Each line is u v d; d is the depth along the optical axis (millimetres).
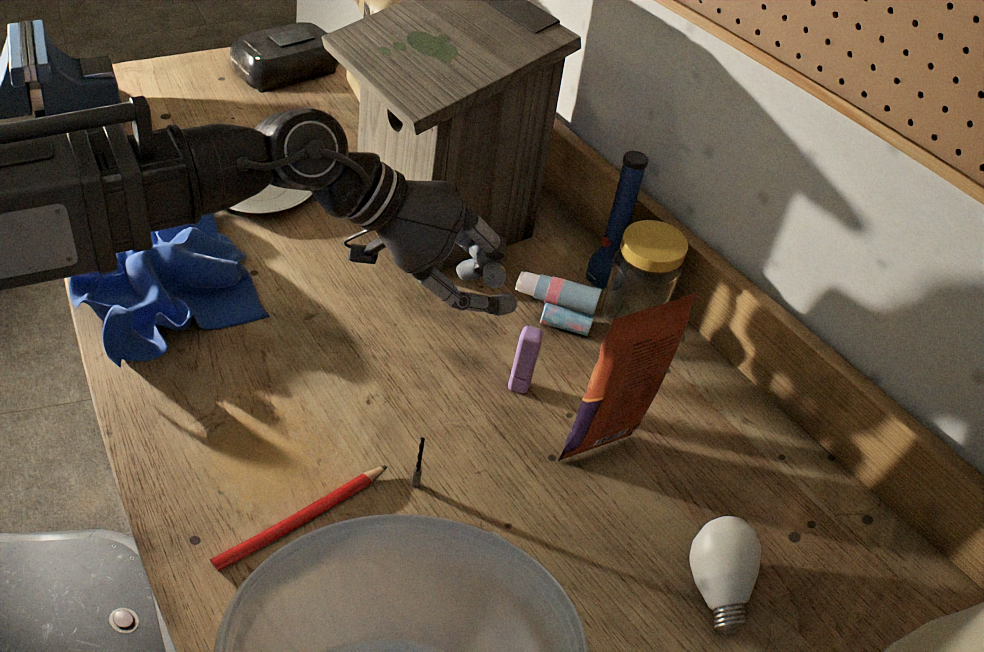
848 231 619
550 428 649
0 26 3225
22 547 969
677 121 815
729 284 720
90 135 601
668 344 552
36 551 969
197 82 1187
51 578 928
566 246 897
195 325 740
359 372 705
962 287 507
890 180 577
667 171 835
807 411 624
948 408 508
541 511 563
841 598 444
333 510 556
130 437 599
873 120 564
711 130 770
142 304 723
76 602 898
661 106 835
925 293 541
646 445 627
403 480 590
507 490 584
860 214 606
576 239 909
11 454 1373
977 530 431
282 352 720
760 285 719
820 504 542
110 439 592
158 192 587
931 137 517
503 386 697
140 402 638
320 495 569
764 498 558
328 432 633
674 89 814
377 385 691
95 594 921
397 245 681
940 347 523
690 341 752
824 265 644
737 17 696
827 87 610
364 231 736
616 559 513
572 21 961
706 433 636
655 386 577
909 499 504
